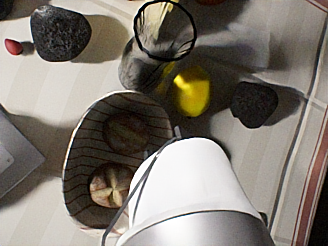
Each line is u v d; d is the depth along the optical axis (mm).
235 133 470
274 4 508
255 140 481
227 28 460
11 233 363
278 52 505
